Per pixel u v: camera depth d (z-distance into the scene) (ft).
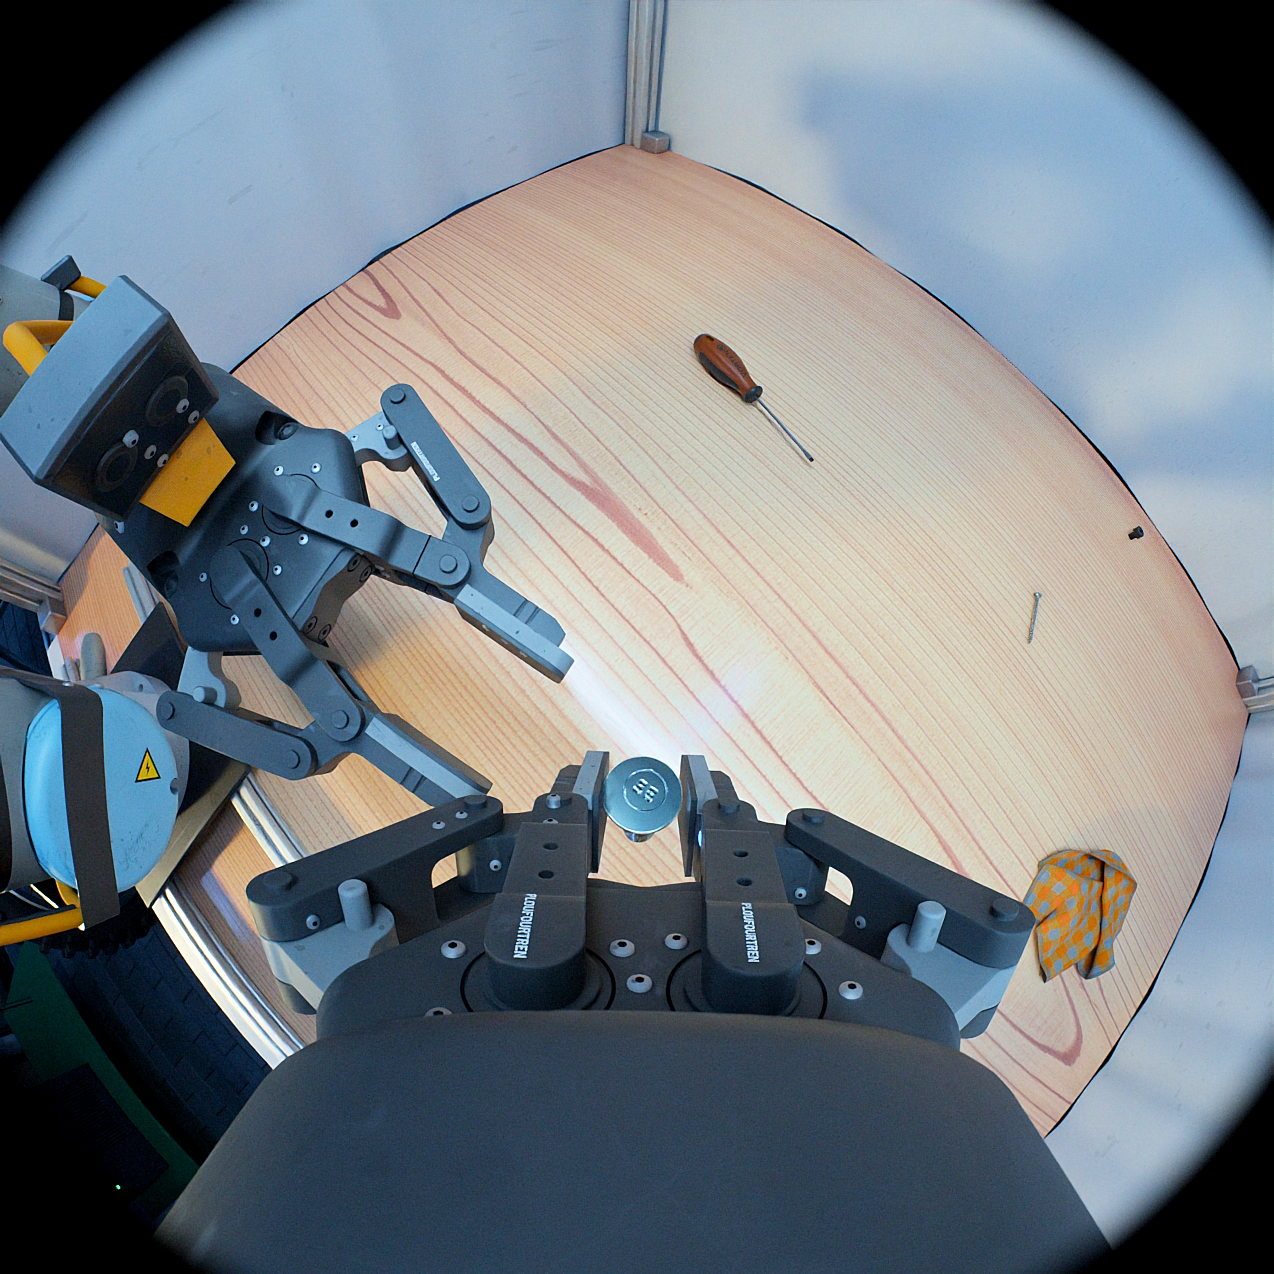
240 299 1.091
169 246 0.749
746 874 0.244
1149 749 1.116
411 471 1.191
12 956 2.442
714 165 1.577
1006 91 0.611
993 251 1.132
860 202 1.344
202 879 0.939
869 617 1.156
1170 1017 0.778
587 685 1.095
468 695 1.080
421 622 1.109
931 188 1.088
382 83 0.789
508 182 1.484
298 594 0.417
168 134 0.467
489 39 0.837
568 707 1.084
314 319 1.318
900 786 1.073
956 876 0.251
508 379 1.261
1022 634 1.170
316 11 0.434
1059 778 1.088
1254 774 1.007
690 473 1.215
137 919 2.035
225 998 0.876
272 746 0.390
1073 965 0.968
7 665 3.303
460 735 1.061
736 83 1.146
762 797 1.059
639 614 1.133
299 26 0.449
